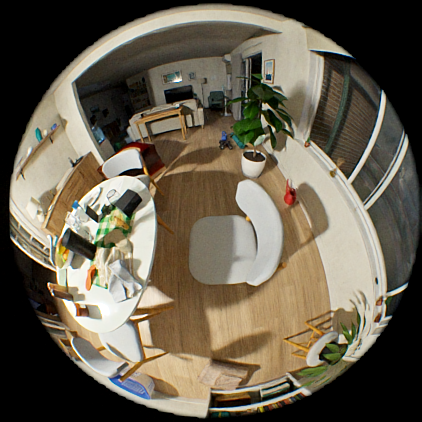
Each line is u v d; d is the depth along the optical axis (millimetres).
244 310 873
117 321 282
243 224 827
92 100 1978
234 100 1009
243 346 660
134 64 1369
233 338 721
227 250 731
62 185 888
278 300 883
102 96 2425
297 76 672
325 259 963
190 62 2664
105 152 1761
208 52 1902
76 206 556
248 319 819
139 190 676
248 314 847
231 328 783
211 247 749
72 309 177
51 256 357
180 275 1083
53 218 691
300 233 1232
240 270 664
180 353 621
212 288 1008
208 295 973
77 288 321
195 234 807
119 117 4589
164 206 1546
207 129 2879
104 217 581
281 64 745
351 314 369
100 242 491
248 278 469
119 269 376
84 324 204
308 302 805
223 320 833
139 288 376
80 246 351
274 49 594
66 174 982
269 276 361
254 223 664
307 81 596
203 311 889
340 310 539
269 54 768
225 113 3707
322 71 363
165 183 1785
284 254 1127
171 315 859
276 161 1900
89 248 409
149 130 2614
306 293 864
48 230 572
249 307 884
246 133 1154
